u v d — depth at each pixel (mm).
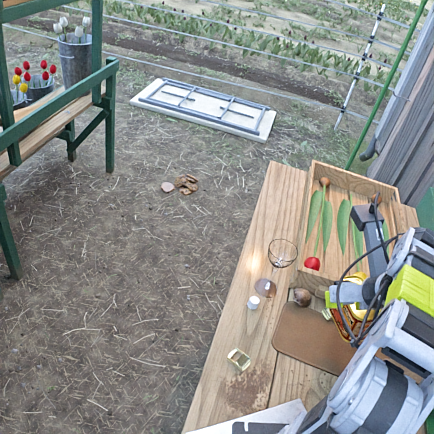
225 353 703
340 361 726
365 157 2926
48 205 2034
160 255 1928
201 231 2118
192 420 594
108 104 2002
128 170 2413
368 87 4295
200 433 566
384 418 279
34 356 1392
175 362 1506
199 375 1482
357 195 1187
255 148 2923
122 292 1714
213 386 648
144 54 3846
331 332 776
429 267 414
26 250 1776
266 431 578
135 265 1848
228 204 2342
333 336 769
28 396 1270
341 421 294
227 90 3645
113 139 2208
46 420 1222
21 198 2036
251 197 2434
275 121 3361
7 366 1334
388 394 287
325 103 3924
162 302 1717
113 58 1867
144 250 1933
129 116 2945
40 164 2287
